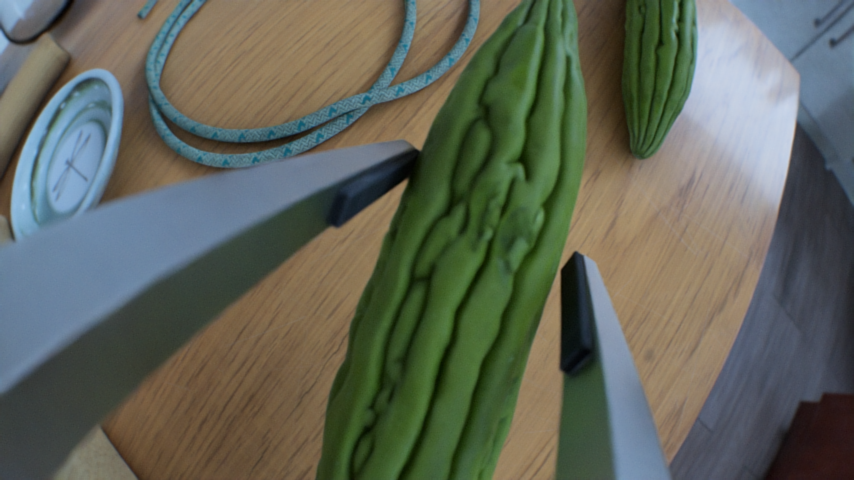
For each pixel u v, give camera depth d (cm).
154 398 11.9
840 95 63.3
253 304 12.7
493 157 5.7
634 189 14.0
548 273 6.2
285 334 12.6
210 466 11.5
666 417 12.4
